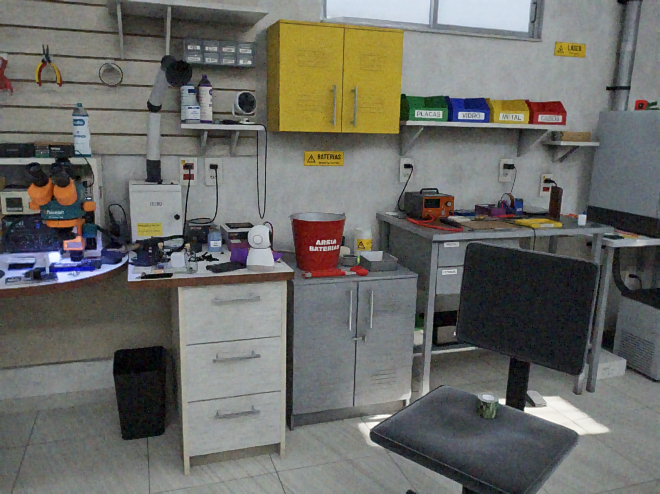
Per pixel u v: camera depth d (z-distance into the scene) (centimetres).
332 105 240.5
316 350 233.9
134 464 214.2
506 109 288.8
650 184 271.8
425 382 248.9
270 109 248.4
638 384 293.9
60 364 250.7
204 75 236.8
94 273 191.9
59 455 218.6
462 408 166.8
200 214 256.4
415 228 244.3
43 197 179.9
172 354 258.1
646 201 274.3
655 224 270.1
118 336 248.7
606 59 309.0
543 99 301.6
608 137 294.6
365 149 275.3
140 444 227.5
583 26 299.9
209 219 250.7
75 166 233.6
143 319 250.6
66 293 237.9
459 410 165.5
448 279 241.4
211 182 254.0
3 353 235.0
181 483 203.7
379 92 246.0
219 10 213.3
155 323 252.7
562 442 151.5
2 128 222.6
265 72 252.2
